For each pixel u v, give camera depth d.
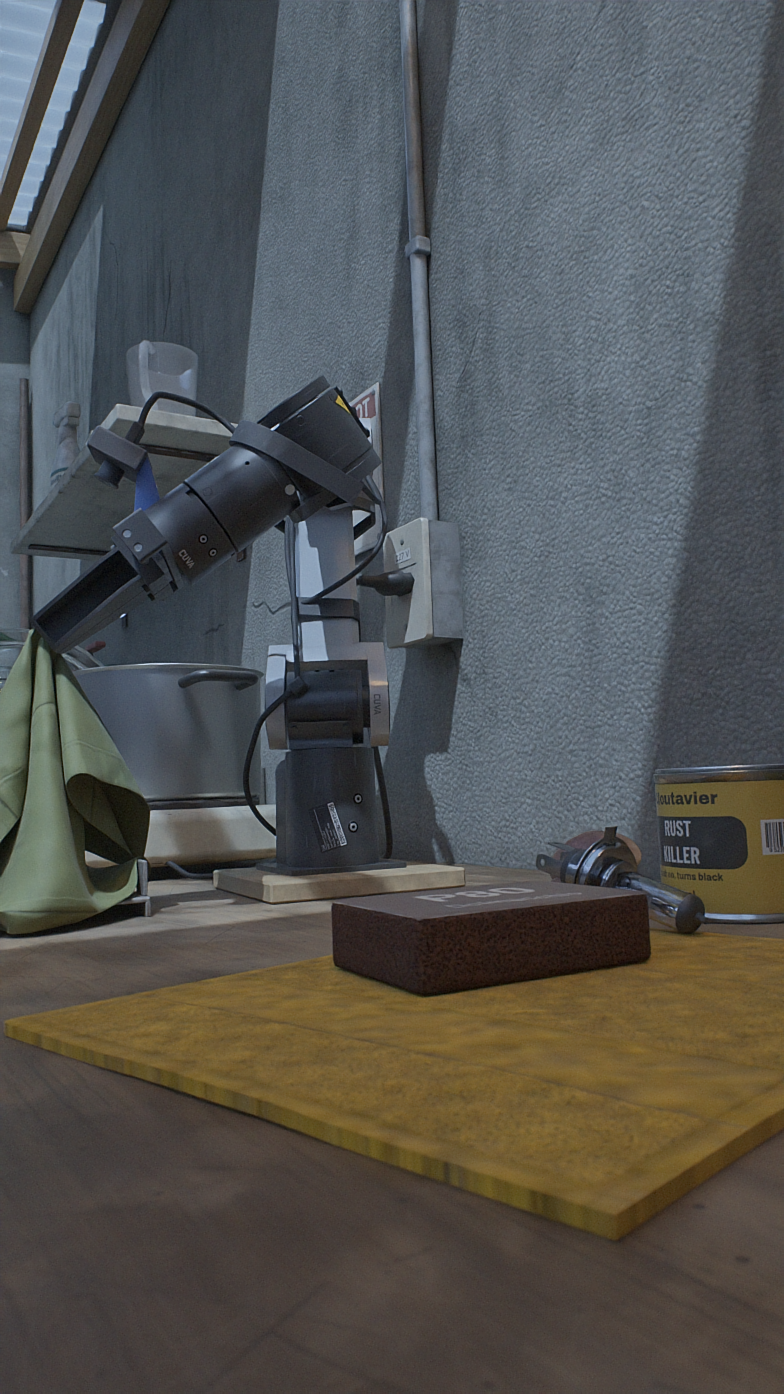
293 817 0.719
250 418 1.385
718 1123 0.193
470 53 0.931
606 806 0.758
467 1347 0.127
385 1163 0.190
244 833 0.899
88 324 2.207
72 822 0.599
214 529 0.622
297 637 0.749
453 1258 0.151
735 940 0.407
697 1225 0.159
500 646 0.877
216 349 1.505
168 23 1.736
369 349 1.092
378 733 0.727
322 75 1.203
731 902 0.479
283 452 0.626
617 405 0.754
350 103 1.139
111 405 2.028
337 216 1.163
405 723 1.014
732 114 0.664
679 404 0.700
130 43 1.813
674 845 0.503
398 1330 0.131
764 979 0.327
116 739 0.910
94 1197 0.179
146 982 0.387
